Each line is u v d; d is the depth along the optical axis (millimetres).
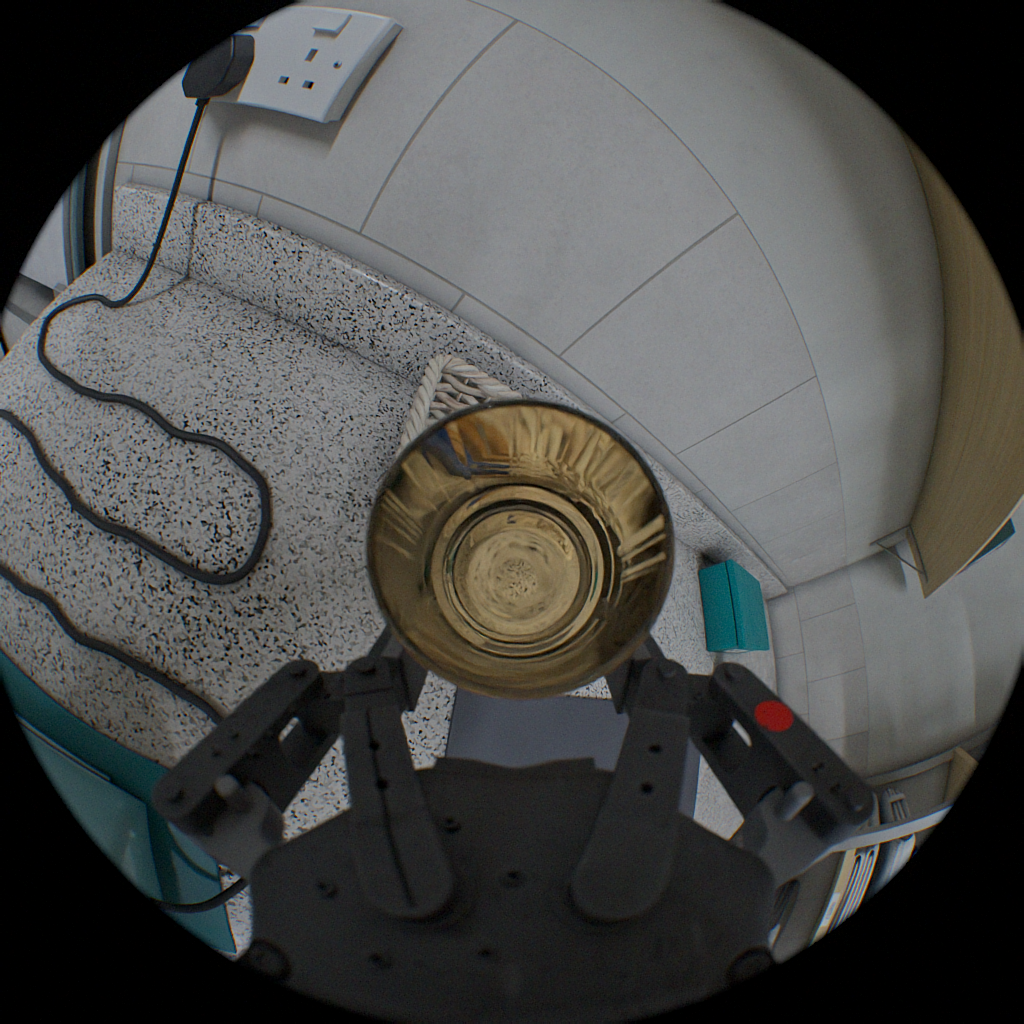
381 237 192
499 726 213
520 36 60
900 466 303
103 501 101
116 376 118
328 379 243
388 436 260
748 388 275
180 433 147
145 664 92
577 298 232
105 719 58
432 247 201
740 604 447
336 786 134
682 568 500
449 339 256
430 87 94
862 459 317
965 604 258
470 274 221
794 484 392
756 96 58
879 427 261
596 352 274
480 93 100
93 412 101
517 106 109
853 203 88
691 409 313
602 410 332
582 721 258
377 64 71
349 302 223
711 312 219
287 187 142
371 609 200
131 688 81
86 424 96
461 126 122
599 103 101
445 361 231
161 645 106
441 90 97
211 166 99
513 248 201
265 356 211
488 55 74
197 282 177
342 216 173
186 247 144
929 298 101
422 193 164
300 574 180
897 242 86
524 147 135
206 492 155
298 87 63
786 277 171
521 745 215
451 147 135
